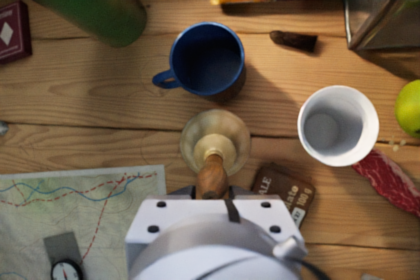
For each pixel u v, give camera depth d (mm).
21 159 507
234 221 136
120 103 473
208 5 447
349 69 411
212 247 111
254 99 435
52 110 496
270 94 431
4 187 511
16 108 510
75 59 488
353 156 319
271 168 424
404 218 397
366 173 398
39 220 497
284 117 428
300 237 152
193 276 94
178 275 97
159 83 391
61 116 492
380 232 403
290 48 426
